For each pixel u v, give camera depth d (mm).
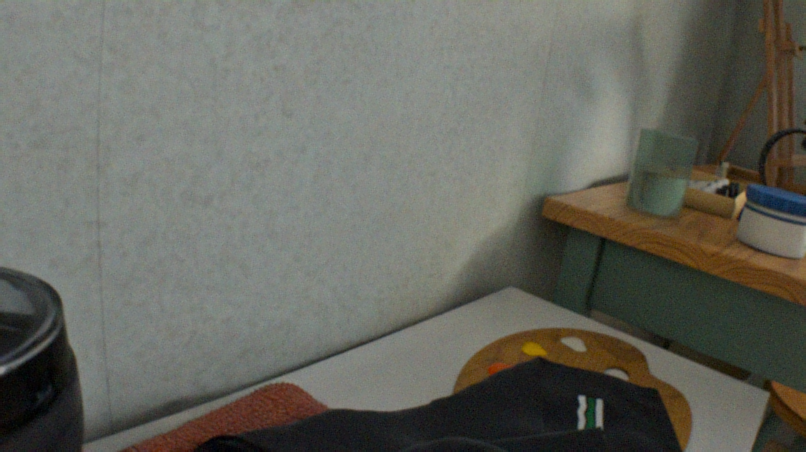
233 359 444
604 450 387
